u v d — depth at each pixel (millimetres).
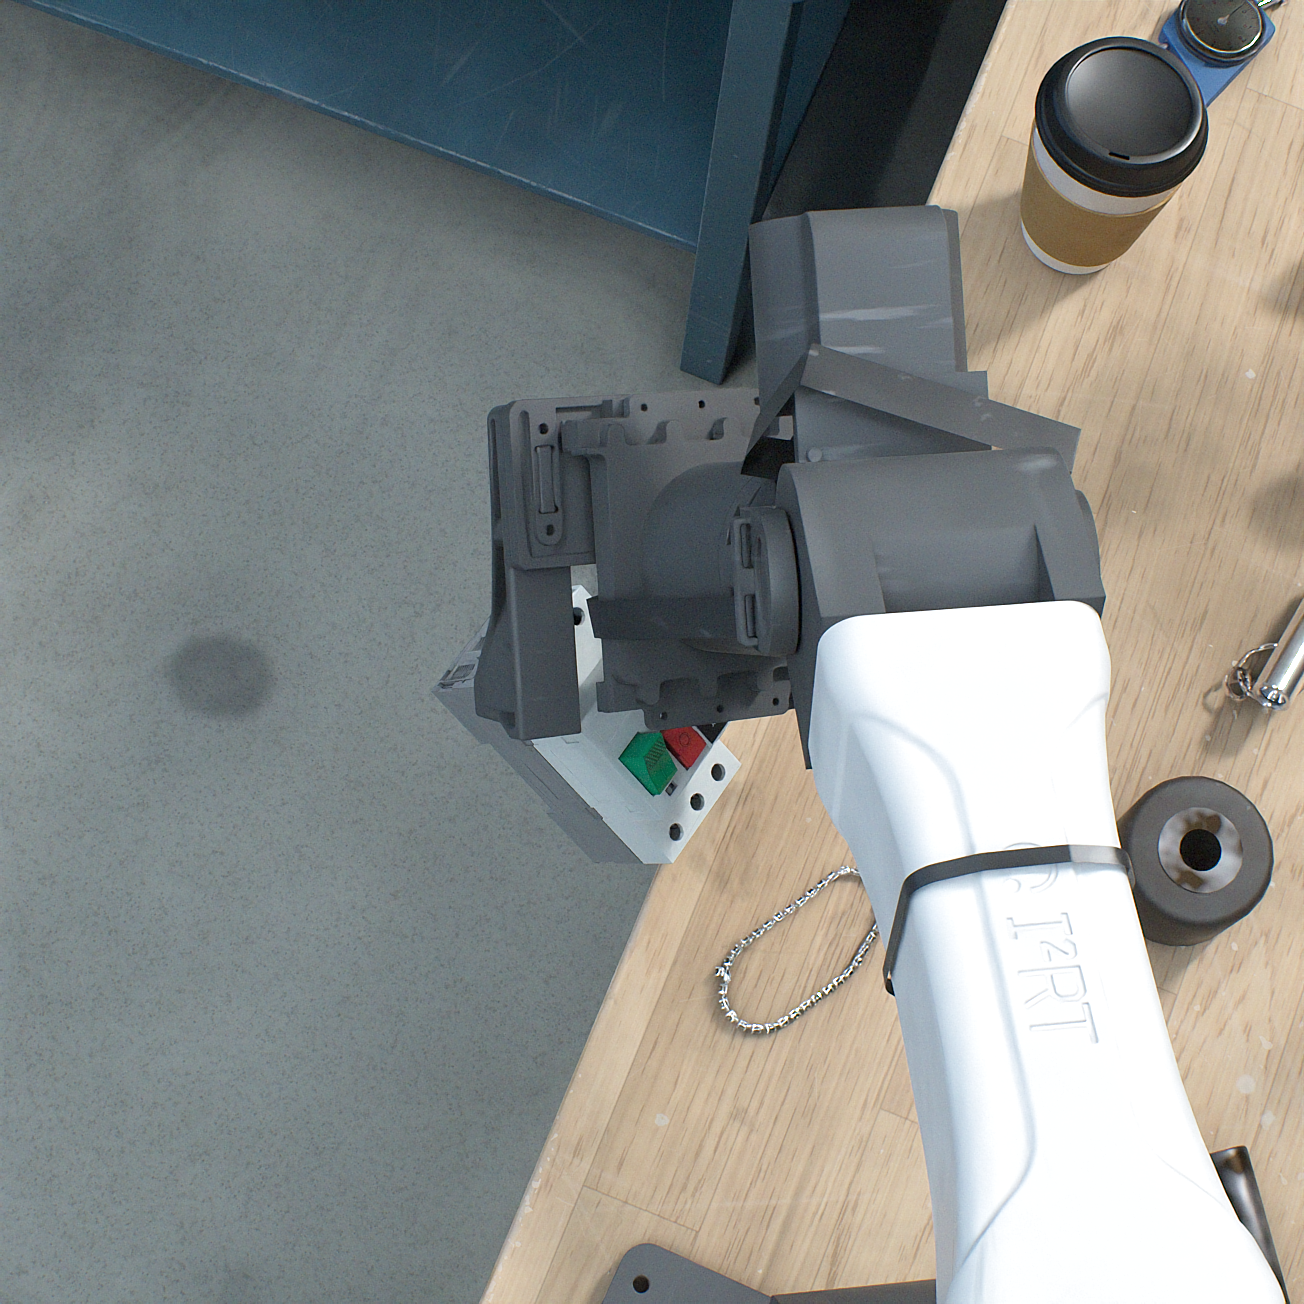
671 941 902
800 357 625
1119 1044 481
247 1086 1765
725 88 1523
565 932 1810
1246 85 1022
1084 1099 471
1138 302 989
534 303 1961
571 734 743
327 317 1949
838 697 543
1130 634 946
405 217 1979
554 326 1955
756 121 1545
